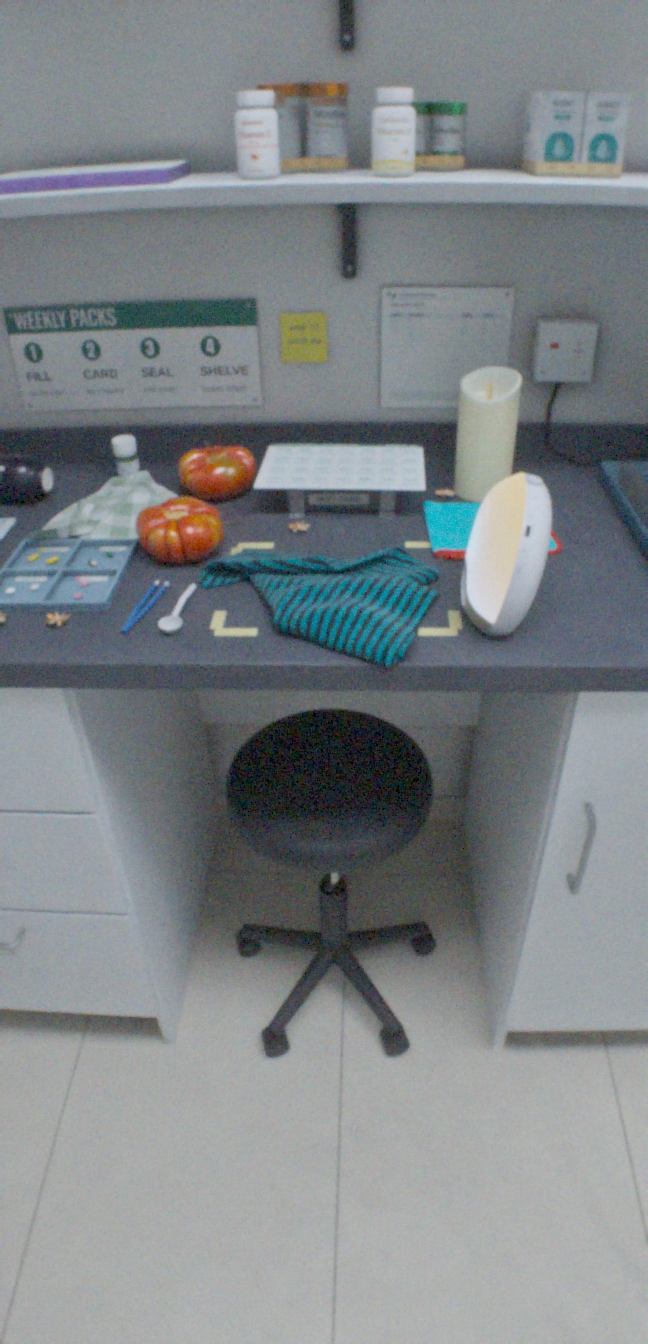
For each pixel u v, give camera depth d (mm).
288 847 1104
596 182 891
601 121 905
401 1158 1262
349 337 1235
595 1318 1059
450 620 927
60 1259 1136
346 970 1445
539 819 1064
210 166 1094
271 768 1222
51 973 1275
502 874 1343
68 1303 1087
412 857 1786
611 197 897
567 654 869
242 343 1241
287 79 1025
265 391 1292
